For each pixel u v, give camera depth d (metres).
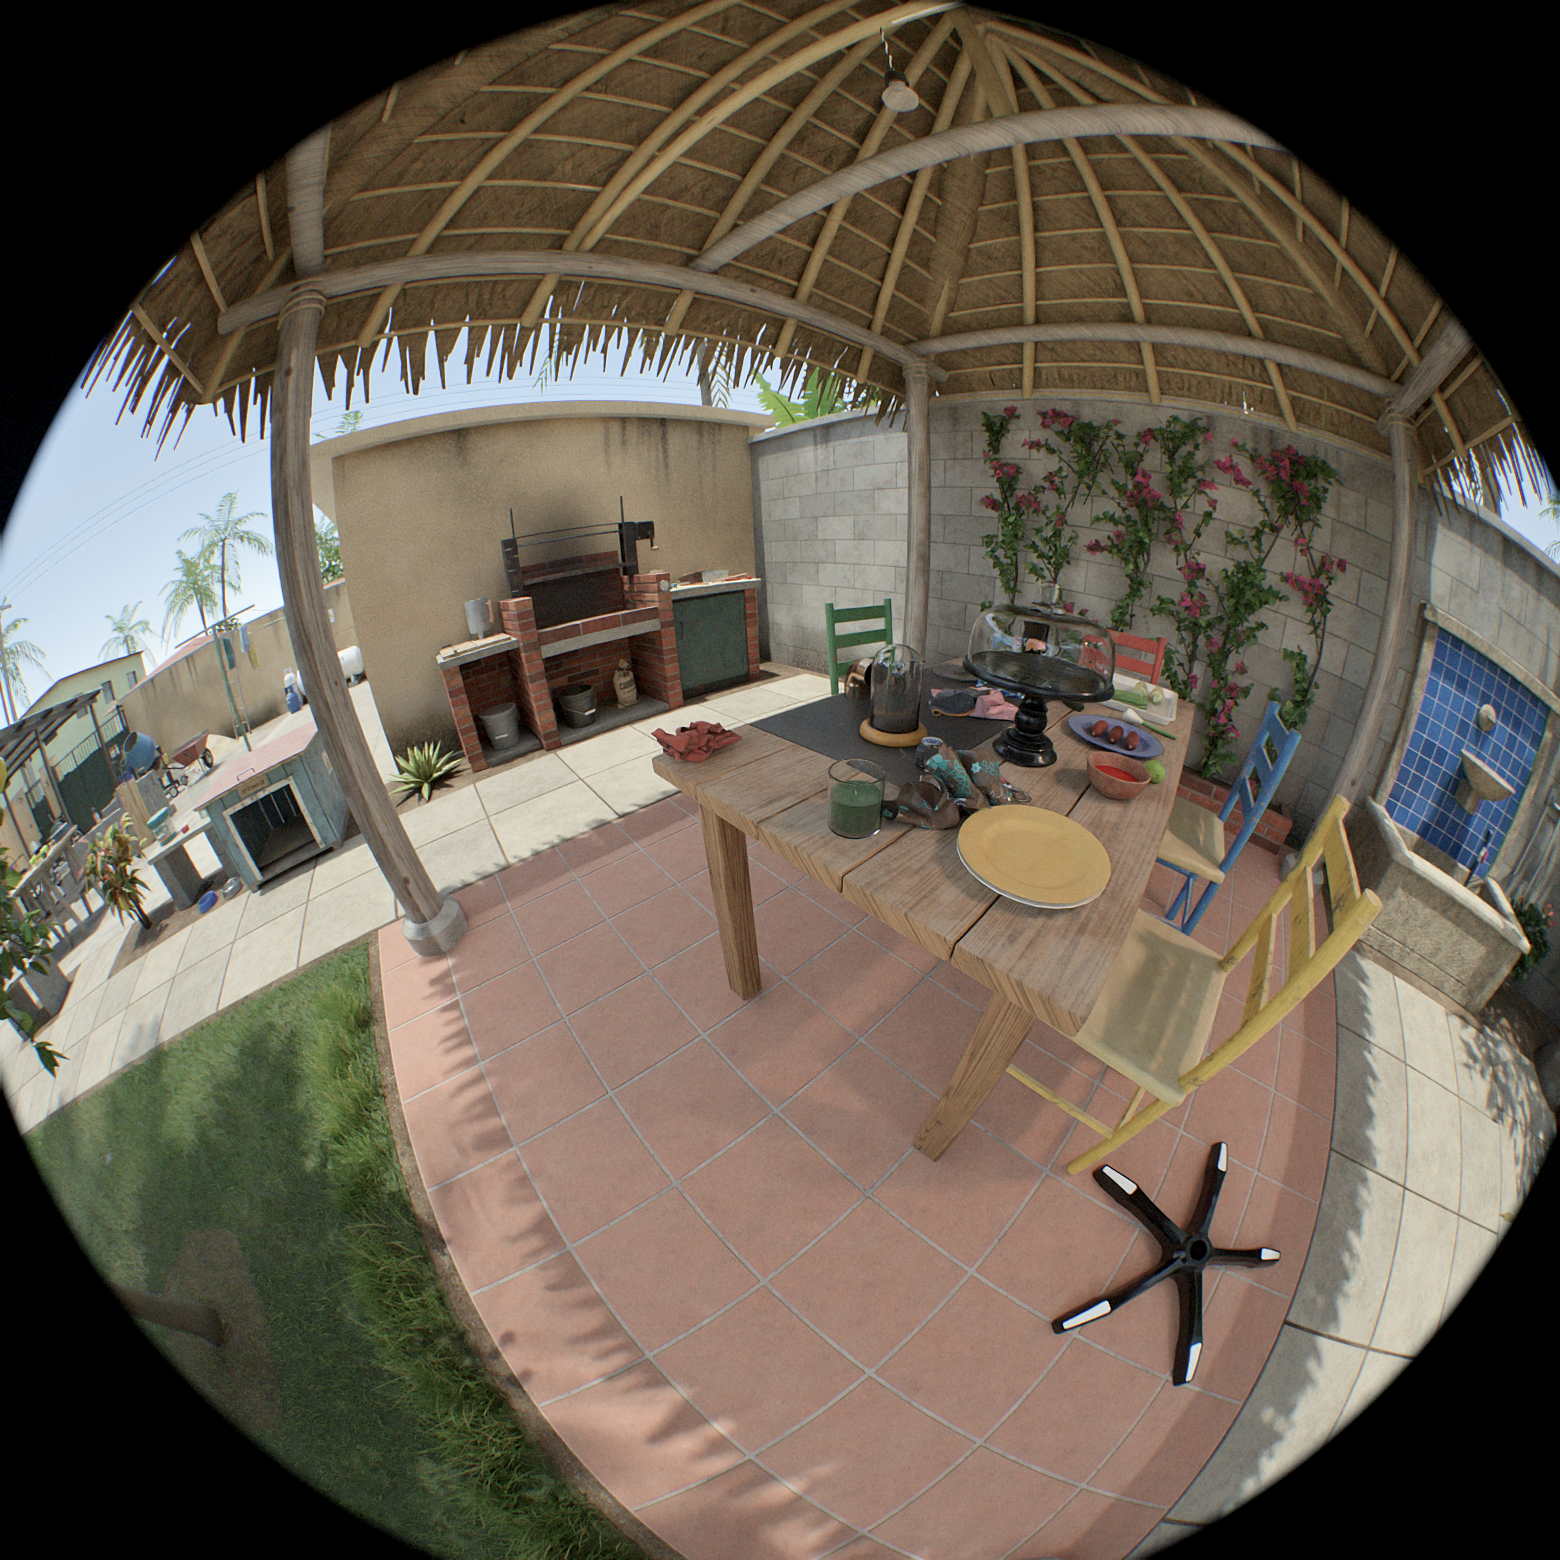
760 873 1.773
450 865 1.826
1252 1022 0.404
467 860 1.860
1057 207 0.578
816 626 3.945
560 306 0.938
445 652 2.406
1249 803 0.912
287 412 0.432
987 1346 0.448
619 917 1.574
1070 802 0.727
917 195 0.720
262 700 5.602
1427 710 0.766
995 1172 0.798
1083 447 1.720
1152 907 1.464
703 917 1.575
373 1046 1.002
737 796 0.773
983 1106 0.950
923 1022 1.187
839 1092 1.025
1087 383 1.524
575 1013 1.222
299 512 0.626
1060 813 0.699
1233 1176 0.582
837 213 0.813
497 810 2.237
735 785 0.805
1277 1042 0.848
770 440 3.351
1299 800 1.587
